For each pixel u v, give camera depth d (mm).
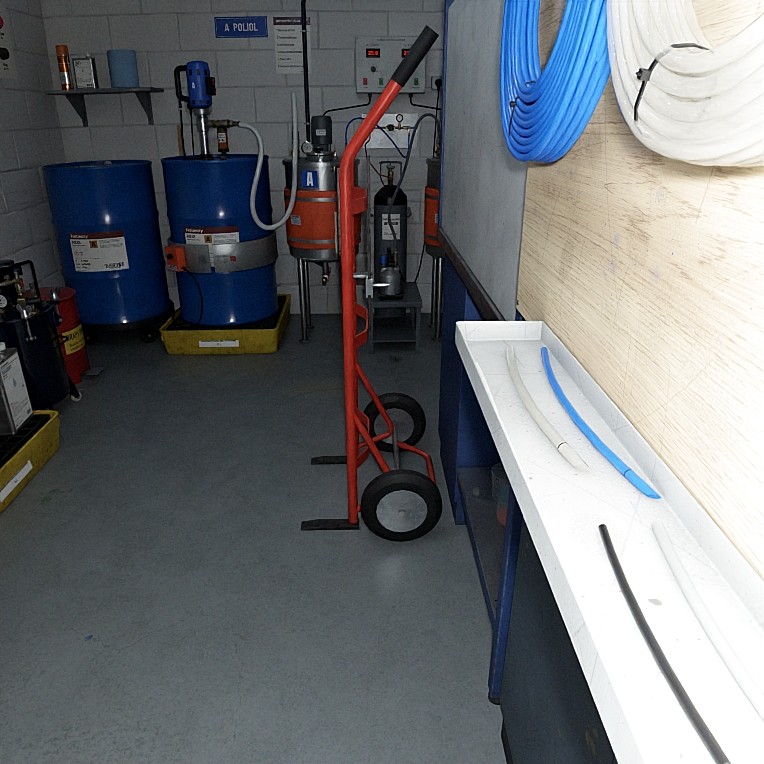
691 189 391
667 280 427
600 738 678
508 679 1150
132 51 3208
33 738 1237
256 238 3243
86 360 3025
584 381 591
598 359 562
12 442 2163
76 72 3229
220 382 2984
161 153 3573
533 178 770
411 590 1673
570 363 632
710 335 373
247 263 3228
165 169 3089
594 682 282
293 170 3040
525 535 1022
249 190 3125
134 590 1660
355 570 1748
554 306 694
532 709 975
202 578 1710
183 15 3277
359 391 2890
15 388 2191
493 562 1446
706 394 378
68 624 1539
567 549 381
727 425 355
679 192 406
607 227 534
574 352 628
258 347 3320
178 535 1888
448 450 2016
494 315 1125
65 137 3510
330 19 3316
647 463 456
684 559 371
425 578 1717
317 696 1356
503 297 1092
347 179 1496
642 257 466
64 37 3291
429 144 3610
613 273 523
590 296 580
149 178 3278
